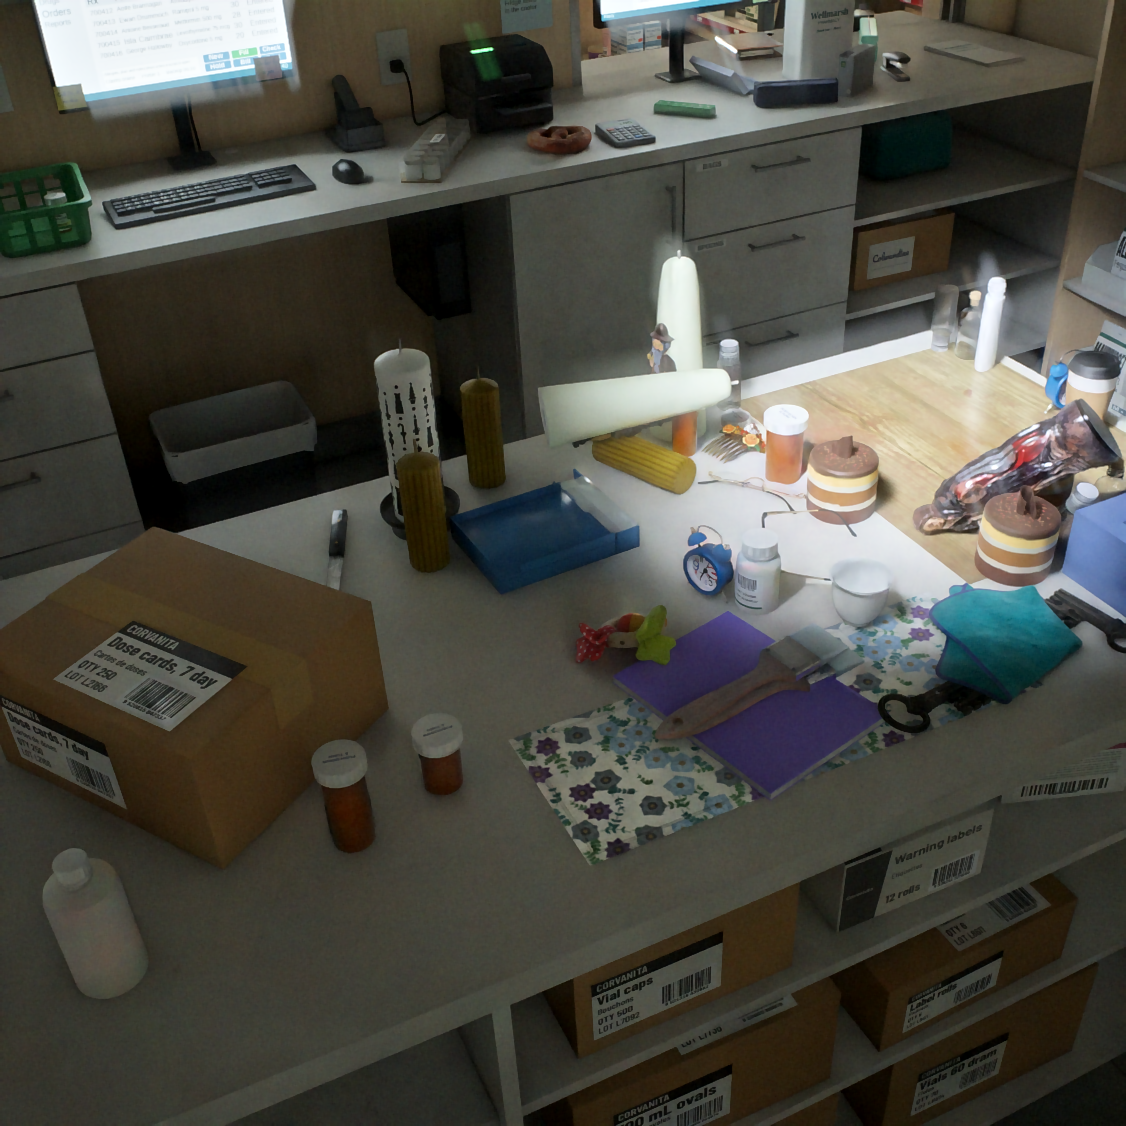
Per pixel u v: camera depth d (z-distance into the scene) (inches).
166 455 113.62
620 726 50.32
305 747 47.44
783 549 59.98
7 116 109.33
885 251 137.26
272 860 45.36
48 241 99.31
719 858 44.51
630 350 122.11
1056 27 140.05
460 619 56.62
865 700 50.36
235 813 44.79
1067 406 55.52
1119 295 127.60
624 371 123.07
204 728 43.07
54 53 103.79
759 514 62.57
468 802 47.30
